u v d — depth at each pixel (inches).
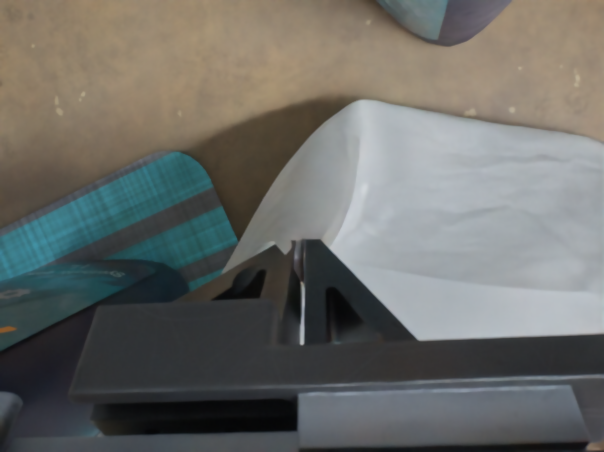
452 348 3.02
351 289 4.62
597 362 2.88
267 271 4.45
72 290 8.21
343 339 5.19
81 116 10.85
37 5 10.69
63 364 6.67
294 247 4.96
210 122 10.32
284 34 9.79
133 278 9.29
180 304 3.40
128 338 3.26
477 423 2.80
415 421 2.84
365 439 2.79
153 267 10.10
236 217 10.50
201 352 3.14
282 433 3.07
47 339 6.74
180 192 10.58
